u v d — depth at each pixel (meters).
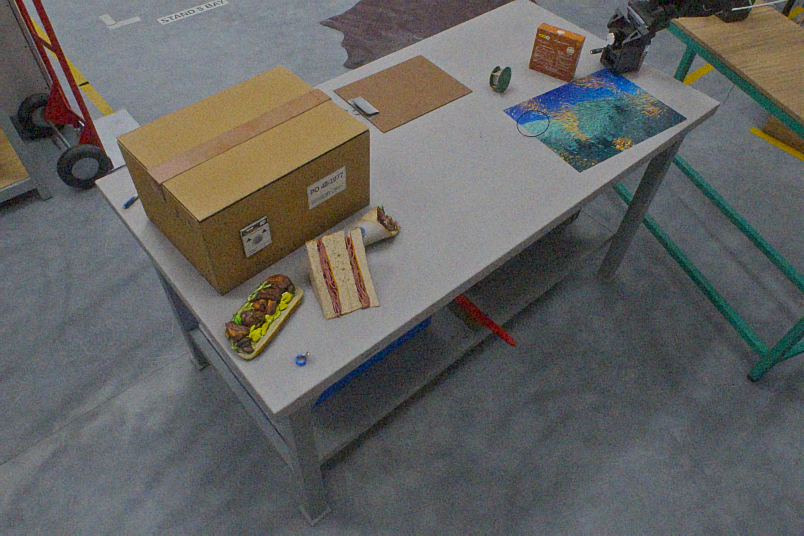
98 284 2.197
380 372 1.769
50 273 2.220
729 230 2.515
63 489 1.730
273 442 1.620
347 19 3.463
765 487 1.823
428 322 1.849
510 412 1.944
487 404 1.959
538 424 1.922
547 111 1.653
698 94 1.738
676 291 2.294
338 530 1.692
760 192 2.675
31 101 2.559
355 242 1.197
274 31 3.355
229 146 1.166
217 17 3.424
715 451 1.890
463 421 1.917
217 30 3.336
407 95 1.667
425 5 3.611
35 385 1.932
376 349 1.172
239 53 3.200
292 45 3.272
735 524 1.749
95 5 3.450
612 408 1.969
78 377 1.957
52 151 2.645
